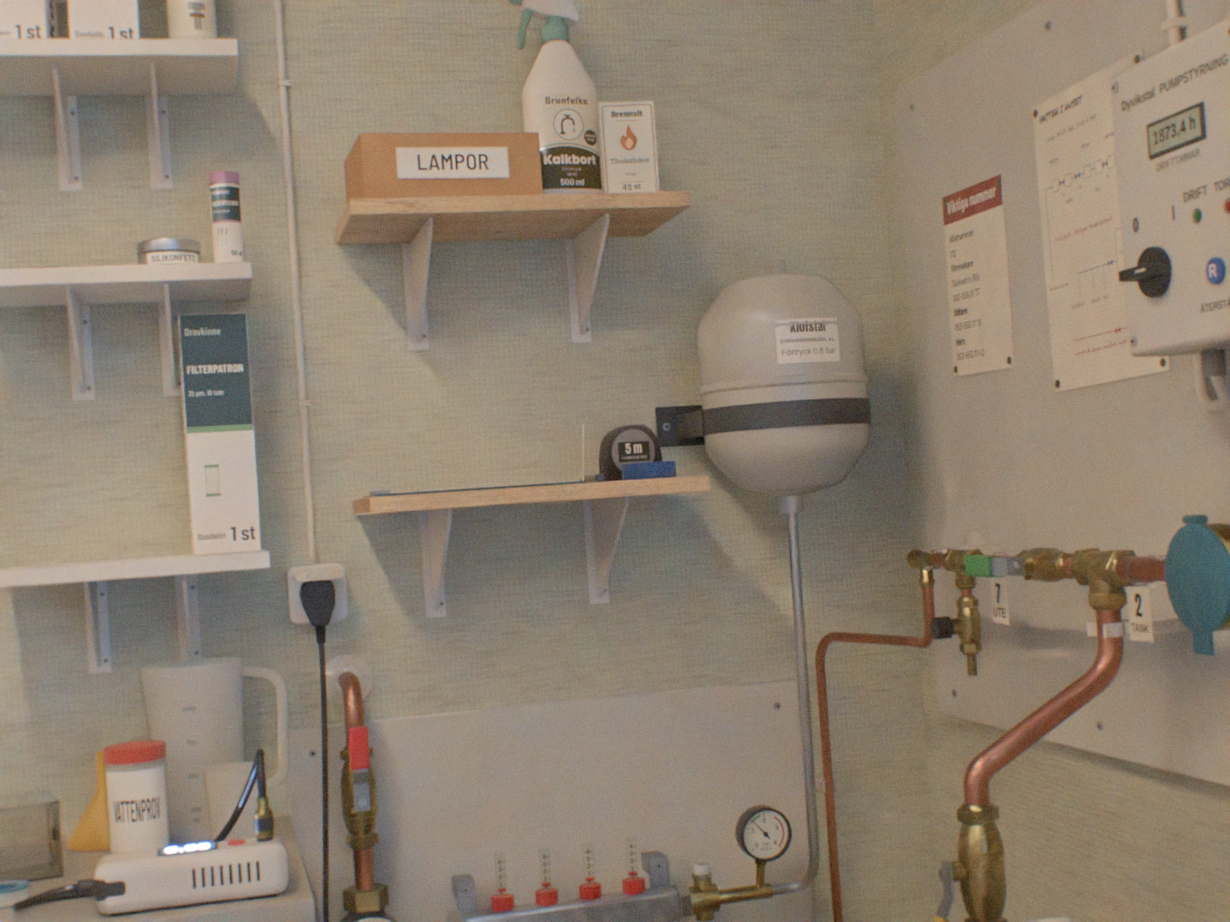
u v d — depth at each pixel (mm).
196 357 1804
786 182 2109
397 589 1970
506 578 2003
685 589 2057
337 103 1975
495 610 1998
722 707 2049
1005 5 1806
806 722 1963
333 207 1969
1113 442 1616
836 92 2131
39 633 1870
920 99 1989
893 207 2123
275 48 1959
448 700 1980
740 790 2050
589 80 1953
